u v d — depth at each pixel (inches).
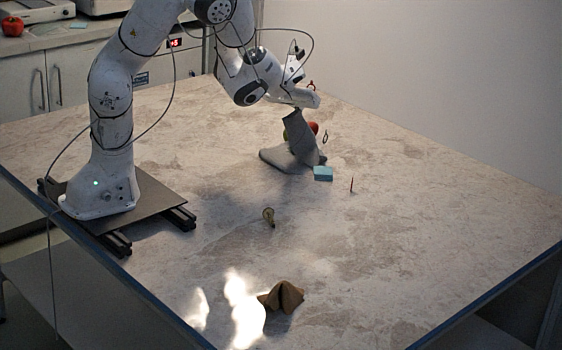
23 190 87.26
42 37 115.10
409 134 104.93
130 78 73.32
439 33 98.12
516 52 90.64
